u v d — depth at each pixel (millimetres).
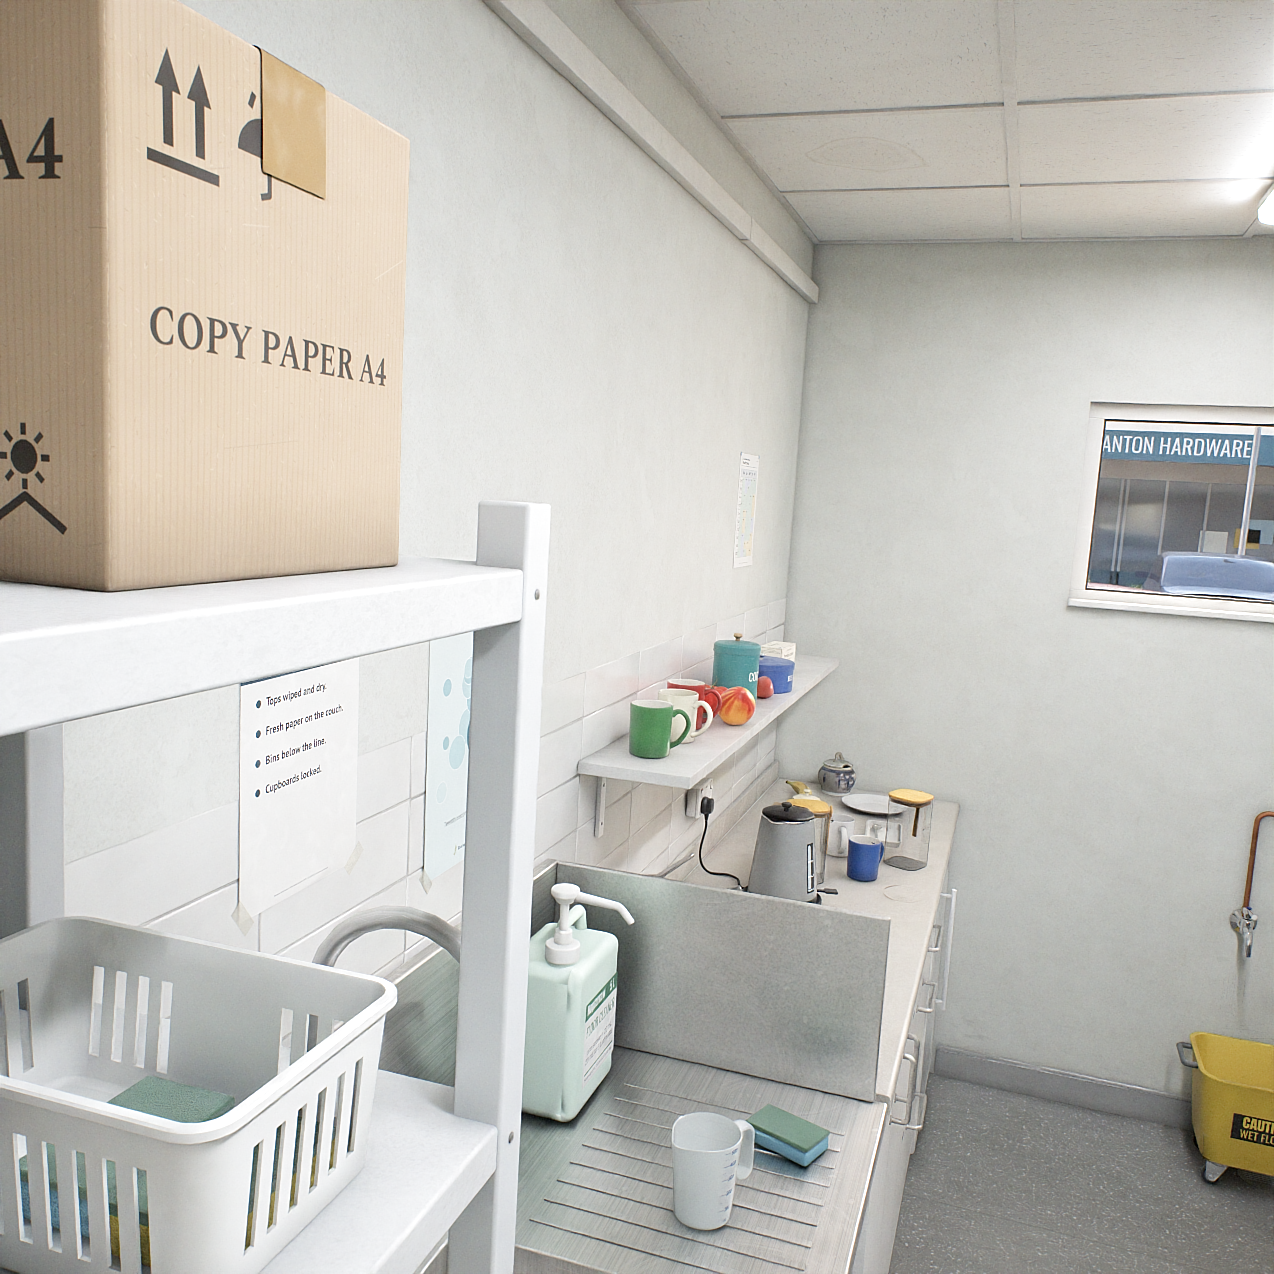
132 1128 535
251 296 515
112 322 444
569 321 1812
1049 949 3573
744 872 2833
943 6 1825
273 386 536
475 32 1444
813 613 3691
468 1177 706
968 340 3453
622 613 2192
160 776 1036
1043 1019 3602
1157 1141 3416
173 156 464
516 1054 755
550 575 1840
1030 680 3503
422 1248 655
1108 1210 3066
